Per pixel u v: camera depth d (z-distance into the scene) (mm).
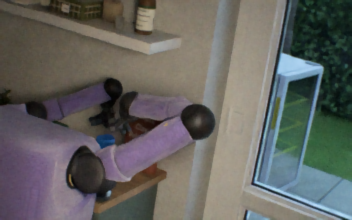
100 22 2362
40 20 2414
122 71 2509
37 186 1651
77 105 2253
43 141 1729
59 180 1732
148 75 2448
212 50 2288
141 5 2240
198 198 2561
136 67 2470
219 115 2494
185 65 2351
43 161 1658
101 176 1729
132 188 2320
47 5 2472
